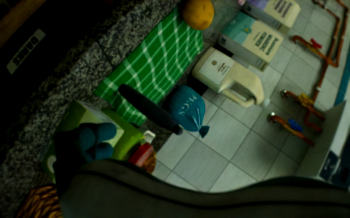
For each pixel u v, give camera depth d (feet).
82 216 0.184
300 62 2.907
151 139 2.363
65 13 1.610
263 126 2.602
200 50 2.188
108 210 0.179
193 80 2.742
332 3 3.420
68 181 0.223
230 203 0.166
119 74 1.140
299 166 2.402
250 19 2.595
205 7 1.161
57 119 0.880
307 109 2.545
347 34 3.149
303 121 2.614
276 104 2.695
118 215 0.175
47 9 1.298
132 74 1.278
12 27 1.218
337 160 1.780
